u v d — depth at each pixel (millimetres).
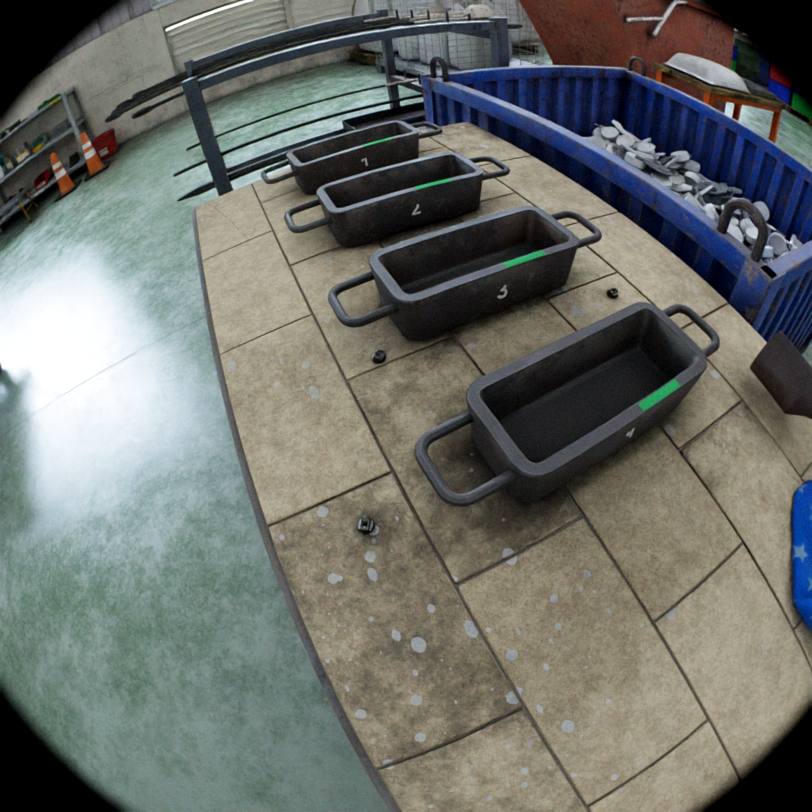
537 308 496
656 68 1631
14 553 940
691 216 509
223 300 563
